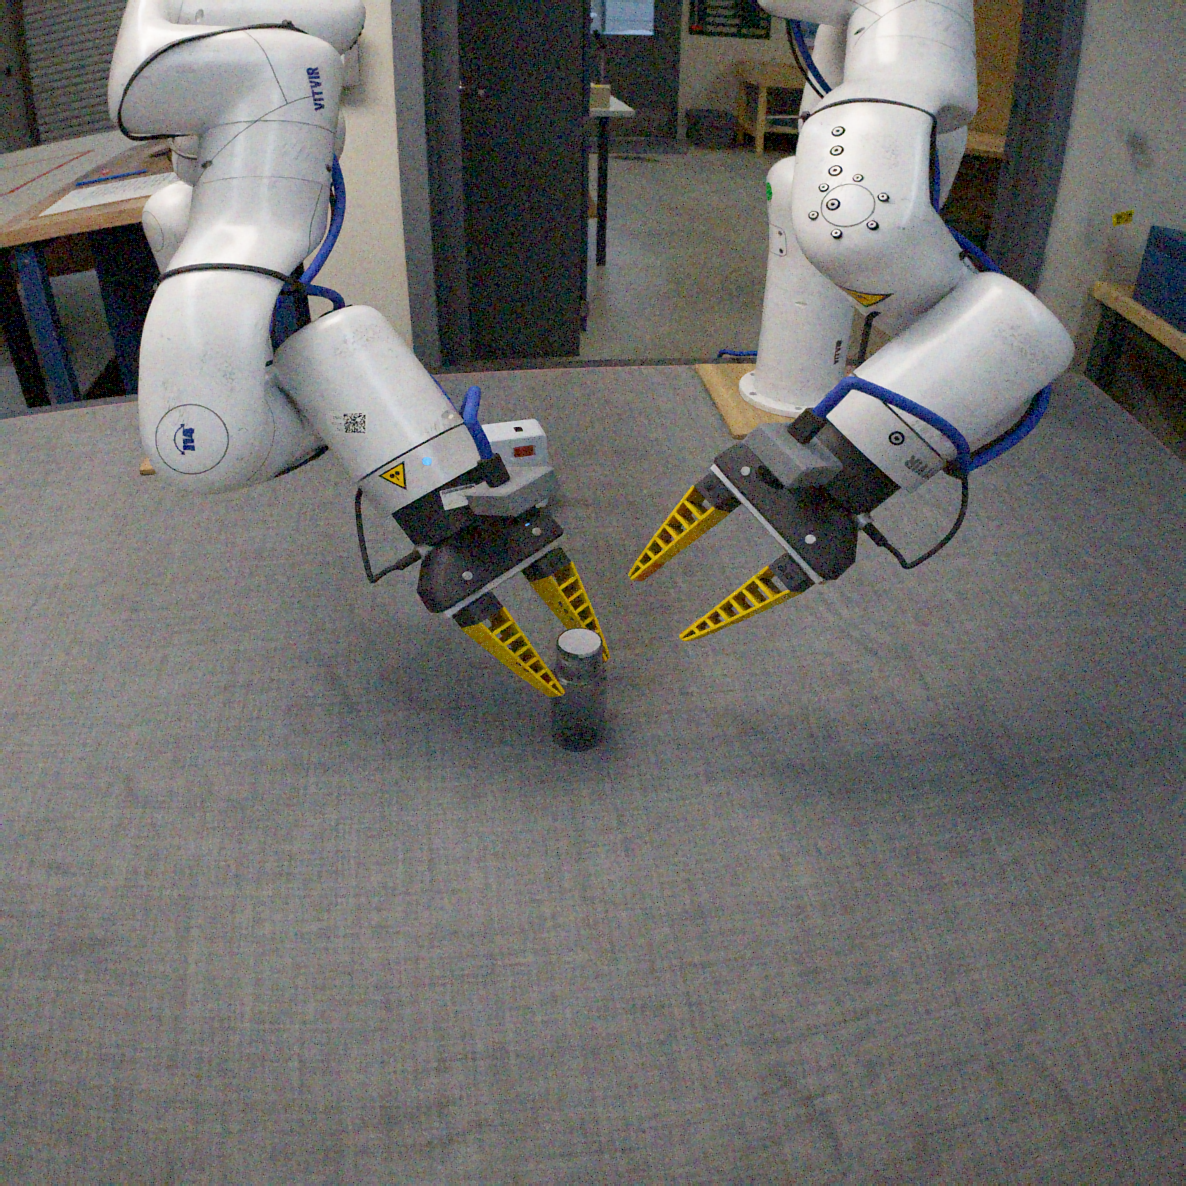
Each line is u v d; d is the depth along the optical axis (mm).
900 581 769
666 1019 464
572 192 2475
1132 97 1227
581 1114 417
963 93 448
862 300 471
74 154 2409
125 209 1316
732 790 594
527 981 484
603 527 825
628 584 762
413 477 521
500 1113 417
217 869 536
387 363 513
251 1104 412
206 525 830
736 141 6280
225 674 674
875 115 413
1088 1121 389
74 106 5341
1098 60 1177
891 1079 426
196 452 471
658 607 740
